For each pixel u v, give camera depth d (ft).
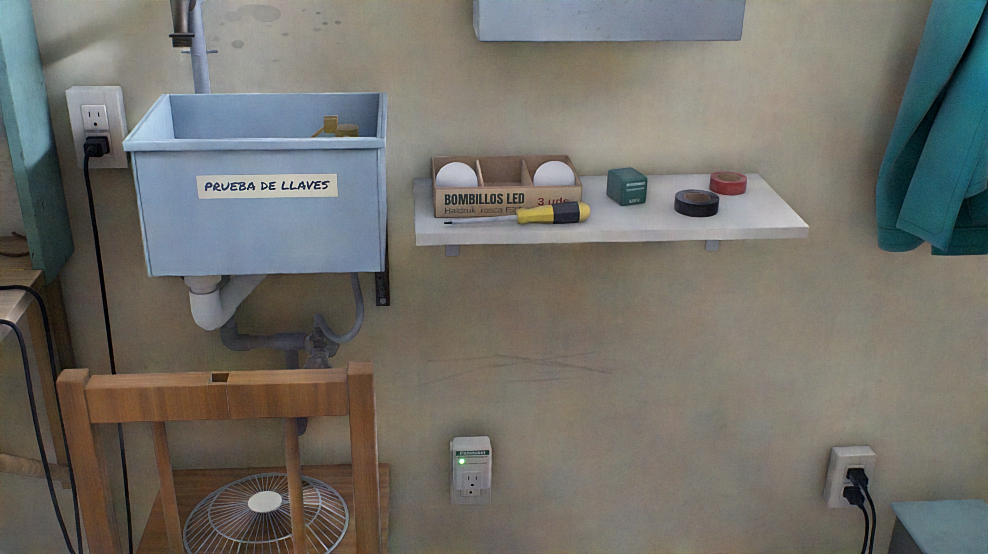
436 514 5.944
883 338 5.652
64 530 4.692
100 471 4.067
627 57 4.857
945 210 4.684
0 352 5.280
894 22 4.881
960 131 4.564
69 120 4.785
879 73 4.986
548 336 5.485
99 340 5.293
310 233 4.157
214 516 5.225
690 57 4.880
